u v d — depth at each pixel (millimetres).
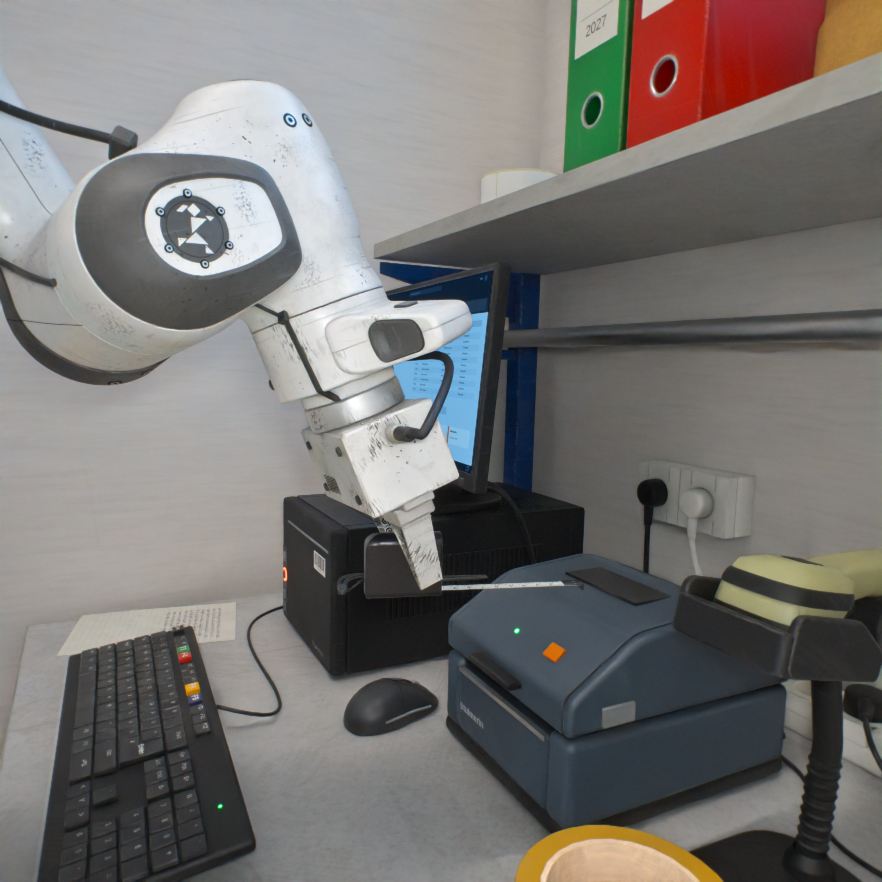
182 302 337
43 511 975
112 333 357
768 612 433
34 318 392
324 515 872
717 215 719
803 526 832
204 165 345
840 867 514
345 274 409
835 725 491
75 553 1000
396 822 571
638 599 618
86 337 373
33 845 538
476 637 649
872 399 755
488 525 886
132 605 1043
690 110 537
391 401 436
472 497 934
